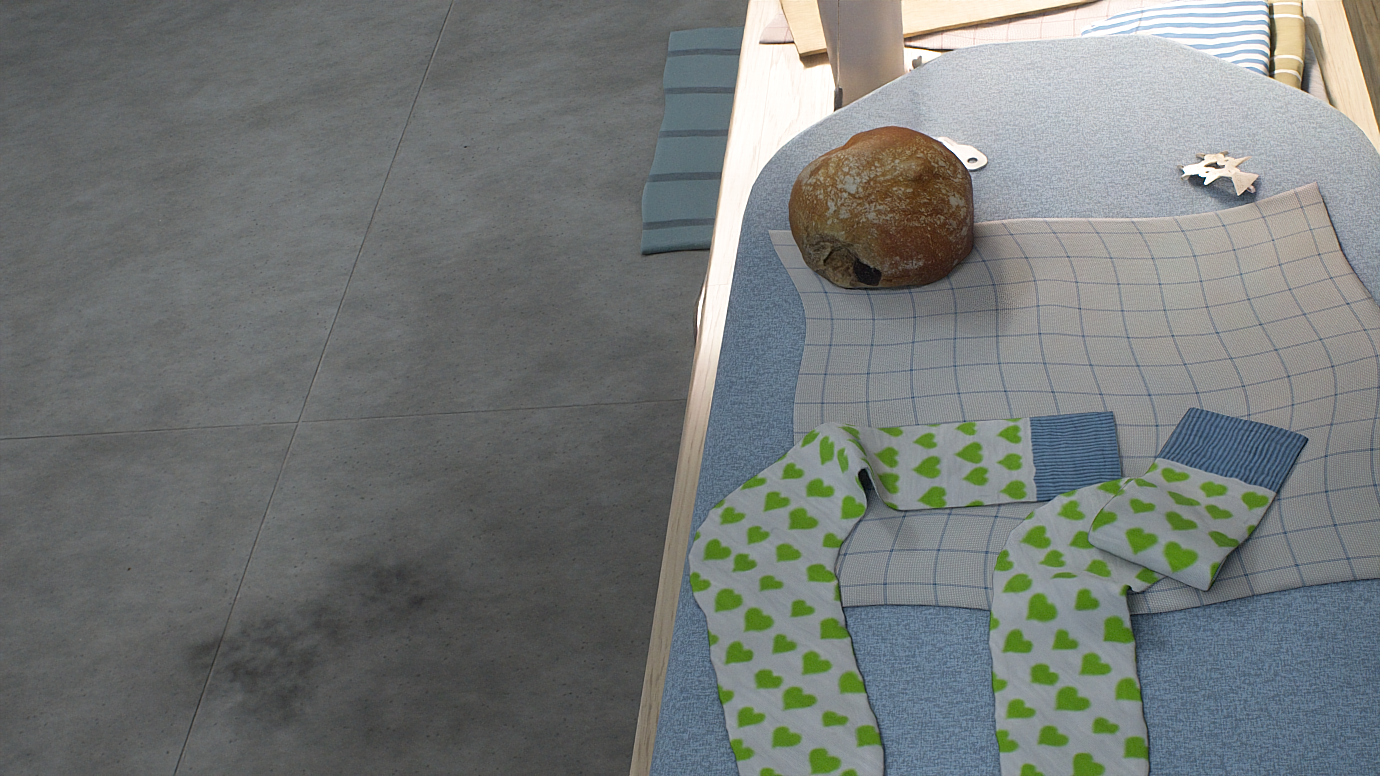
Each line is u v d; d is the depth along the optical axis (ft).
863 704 2.967
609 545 7.867
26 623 8.023
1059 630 3.006
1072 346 3.498
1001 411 3.404
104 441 8.829
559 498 8.111
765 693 3.007
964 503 3.242
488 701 7.350
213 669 7.683
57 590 8.144
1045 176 3.888
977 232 3.779
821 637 3.076
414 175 10.042
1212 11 4.615
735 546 3.251
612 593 7.669
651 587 7.662
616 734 7.143
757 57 4.913
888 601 3.116
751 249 3.852
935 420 3.412
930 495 3.264
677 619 3.177
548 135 10.127
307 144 10.421
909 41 4.855
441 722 7.307
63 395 9.129
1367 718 2.809
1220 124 3.933
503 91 10.512
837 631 3.082
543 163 9.944
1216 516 3.116
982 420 3.394
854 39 4.515
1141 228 3.715
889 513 3.262
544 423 8.470
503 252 9.432
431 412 8.636
